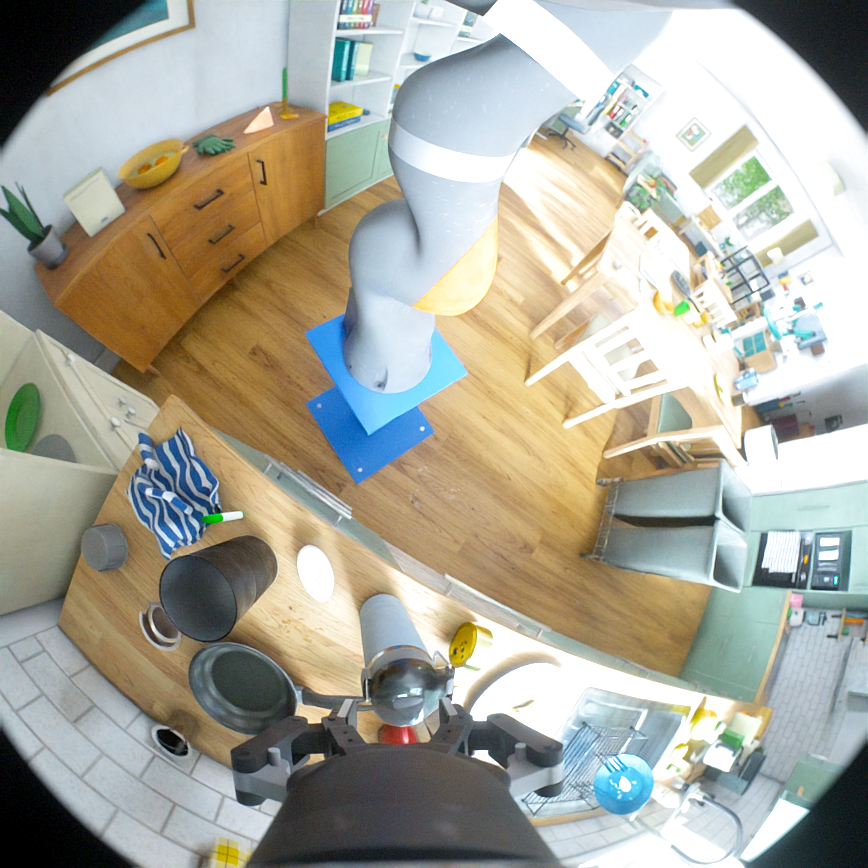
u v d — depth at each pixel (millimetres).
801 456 1643
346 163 1291
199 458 413
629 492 1470
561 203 2432
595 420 1865
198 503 390
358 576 458
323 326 724
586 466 1766
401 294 413
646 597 1753
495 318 1778
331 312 1475
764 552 1671
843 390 1844
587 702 523
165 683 293
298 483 573
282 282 1422
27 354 306
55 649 173
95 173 290
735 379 1423
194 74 356
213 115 598
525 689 488
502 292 1846
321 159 1050
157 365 1130
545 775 65
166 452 384
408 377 709
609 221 2697
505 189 2190
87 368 566
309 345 1408
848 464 1075
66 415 359
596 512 1727
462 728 97
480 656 406
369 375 683
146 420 759
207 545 390
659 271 1335
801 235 2028
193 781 191
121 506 343
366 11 429
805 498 1467
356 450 1371
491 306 1790
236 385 1260
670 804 378
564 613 1530
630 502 1434
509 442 1629
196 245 838
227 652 353
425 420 1498
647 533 1234
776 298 2971
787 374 2495
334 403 1381
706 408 1348
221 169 664
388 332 547
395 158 215
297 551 437
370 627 336
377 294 458
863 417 1664
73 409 372
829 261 1736
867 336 1141
